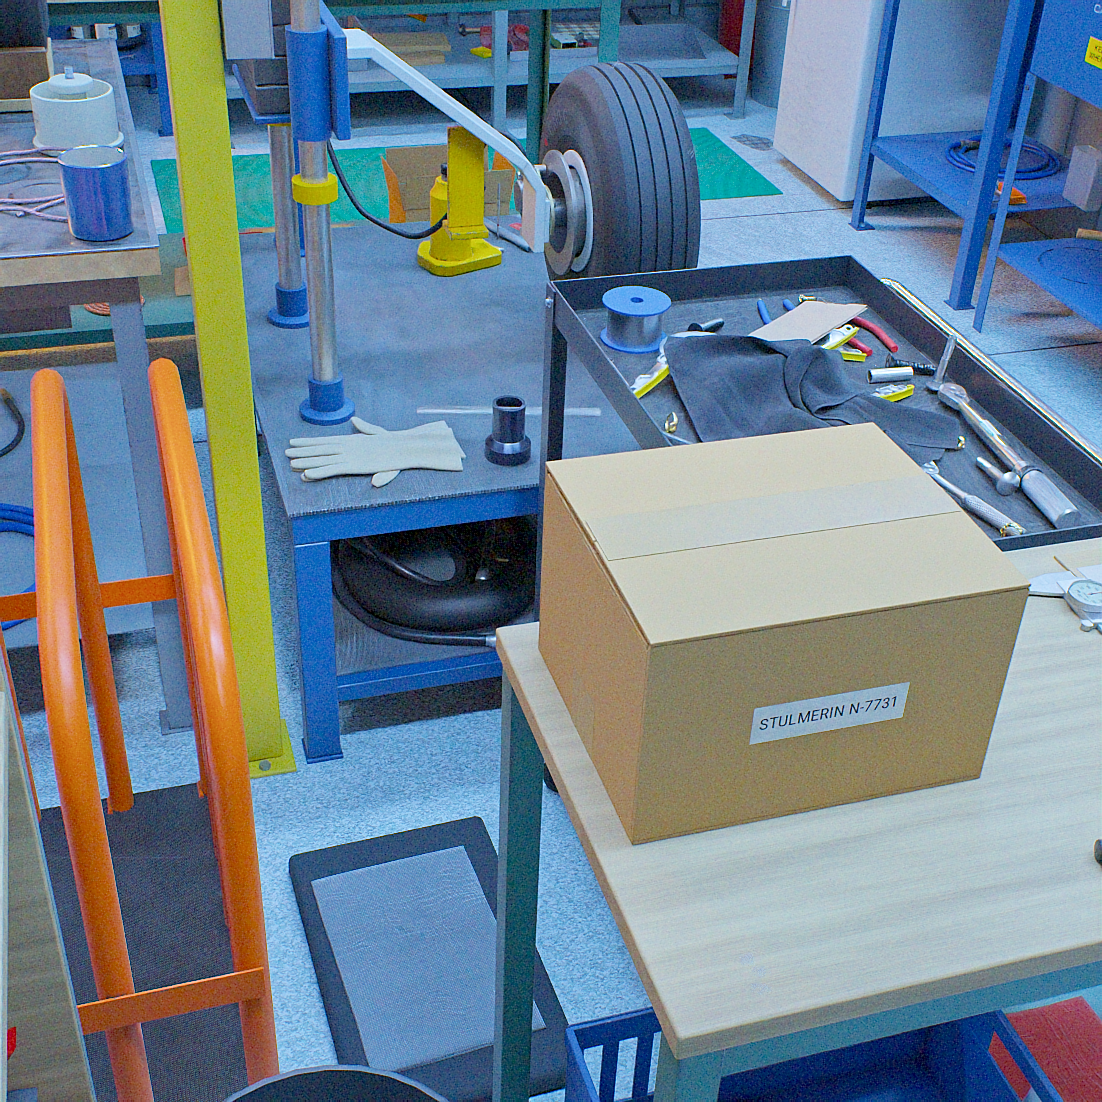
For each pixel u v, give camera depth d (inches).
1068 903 37.11
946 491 58.35
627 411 61.75
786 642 35.78
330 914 76.02
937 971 35.12
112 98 82.05
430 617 88.67
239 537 78.55
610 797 39.49
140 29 183.42
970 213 141.68
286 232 93.61
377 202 164.16
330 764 87.76
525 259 107.55
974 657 38.06
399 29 198.82
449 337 96.22
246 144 179.16
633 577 36.61
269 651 83.19
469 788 86.49
